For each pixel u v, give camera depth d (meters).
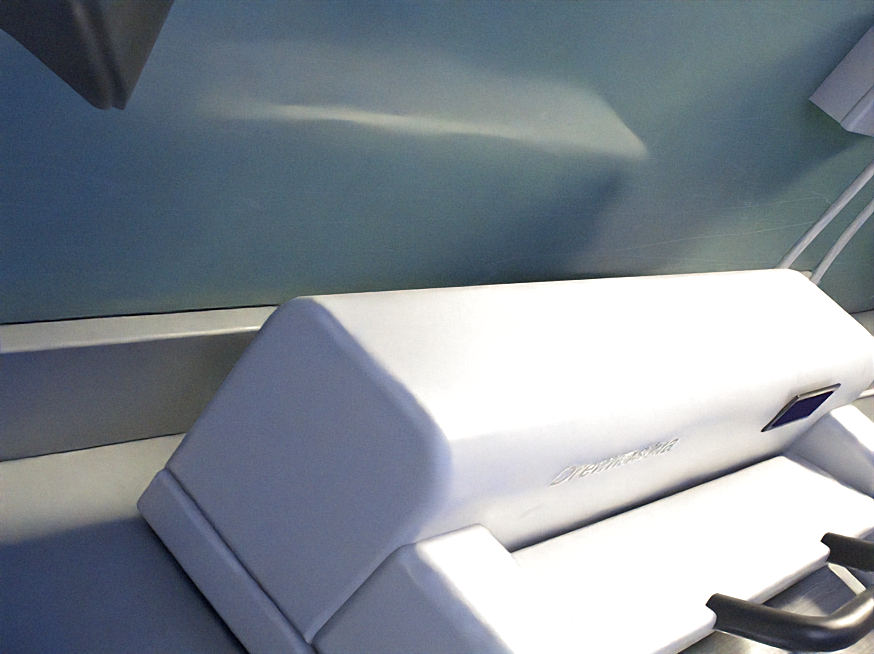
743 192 0.738
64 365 0.434
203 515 0.445
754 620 0.456
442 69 0.451
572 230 0.634
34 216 0.382
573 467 0.428
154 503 0.456
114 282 0.435
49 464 0.472
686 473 0.558
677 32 0.533
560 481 0.433
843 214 0.903
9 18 0.058
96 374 0.451
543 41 0.476
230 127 0.406
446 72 0.454
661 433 0.479
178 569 0.462
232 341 0.492
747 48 0.586
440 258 0.571
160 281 0.452
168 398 0.497
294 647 0.418
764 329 0.591
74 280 0.420
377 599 0.392
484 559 0.398
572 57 0.498
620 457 0.461
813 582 0.634
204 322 0.480
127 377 0.466
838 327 0.657
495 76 0.476
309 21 0.386
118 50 0.064
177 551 0.450
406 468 0.380
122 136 0.377
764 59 0.608
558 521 0.481
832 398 0.639
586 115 0.545
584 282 0.527
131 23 0.065
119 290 0.441
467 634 0.371
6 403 0.430
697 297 0.579
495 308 0.458
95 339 0.436
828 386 0.604
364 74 0.426
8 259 0.390
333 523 0.400
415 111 0.463
